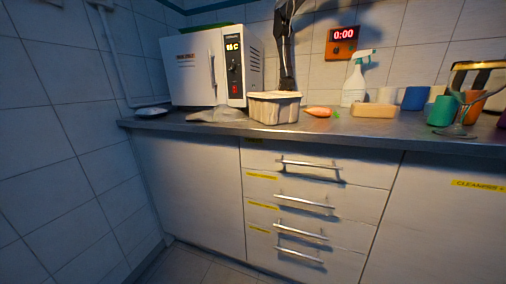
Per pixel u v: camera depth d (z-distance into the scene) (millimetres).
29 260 518
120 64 700
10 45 451
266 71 1006
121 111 738
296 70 947
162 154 746
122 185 771
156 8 857
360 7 760
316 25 840
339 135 416
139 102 814
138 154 811
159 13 876
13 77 460
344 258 599
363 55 732
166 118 703
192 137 645
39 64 502
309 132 441
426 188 426
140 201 866
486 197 389
